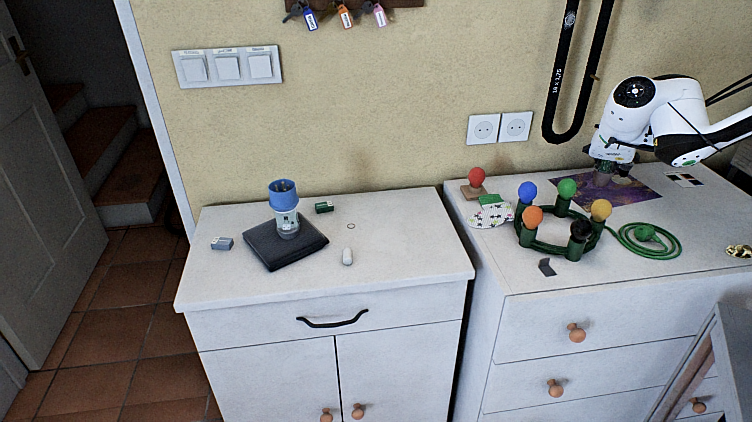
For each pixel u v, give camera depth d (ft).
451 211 3.923
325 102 3.550
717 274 3.040
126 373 5.650
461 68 3.562
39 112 6.147
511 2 3.330
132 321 6.350
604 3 3.242
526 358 3.223
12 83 5.635
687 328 3.331
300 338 3.367
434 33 3.374
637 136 3.124
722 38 3.757
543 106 3.868
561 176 4.111
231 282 3.075
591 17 3.486
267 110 3.515
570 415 3.812
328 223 3.625
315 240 3.313
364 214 3.724
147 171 8.721
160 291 6.844
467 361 3.855
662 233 3.390
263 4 3.084
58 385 5.507
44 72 9.391
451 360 3.816
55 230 6.350
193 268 3.194
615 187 3.946
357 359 3.613
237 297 2.961
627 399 3.810
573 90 3.824
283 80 3.401
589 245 3.178
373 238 3.462
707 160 4.501
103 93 9.818
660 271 3.061
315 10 3.115
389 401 4.025
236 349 3.329
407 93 3.612
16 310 5.334
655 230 3.424
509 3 3.332
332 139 3.741
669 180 4.042
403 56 3.437
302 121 3.611
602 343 3.266
